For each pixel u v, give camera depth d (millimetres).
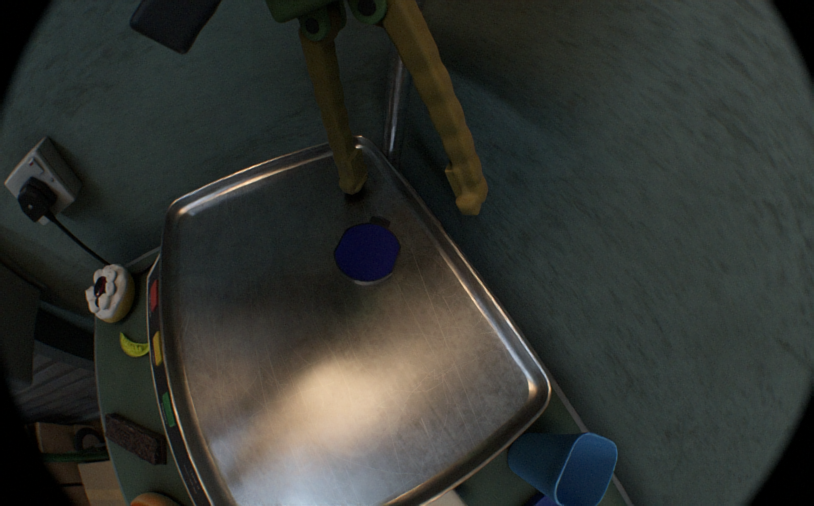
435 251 194
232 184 201
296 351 135
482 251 308
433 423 121
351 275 166
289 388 120
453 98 112
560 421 197
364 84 293
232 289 149
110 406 101
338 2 84
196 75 157
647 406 129
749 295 50
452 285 179
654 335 124
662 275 114
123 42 73
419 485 96
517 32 142
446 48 213
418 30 81
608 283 160
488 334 159
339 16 89
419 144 341
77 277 153
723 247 68
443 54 221
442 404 129
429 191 369
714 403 64
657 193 105
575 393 221
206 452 79
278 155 306
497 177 237
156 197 215
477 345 154
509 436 111
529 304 260
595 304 177
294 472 90
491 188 251
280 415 109
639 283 133
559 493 109
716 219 70
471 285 177
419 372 140
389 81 172
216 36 141
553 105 151
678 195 92
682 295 100
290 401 116
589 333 189
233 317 138
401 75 165
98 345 133
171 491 81
